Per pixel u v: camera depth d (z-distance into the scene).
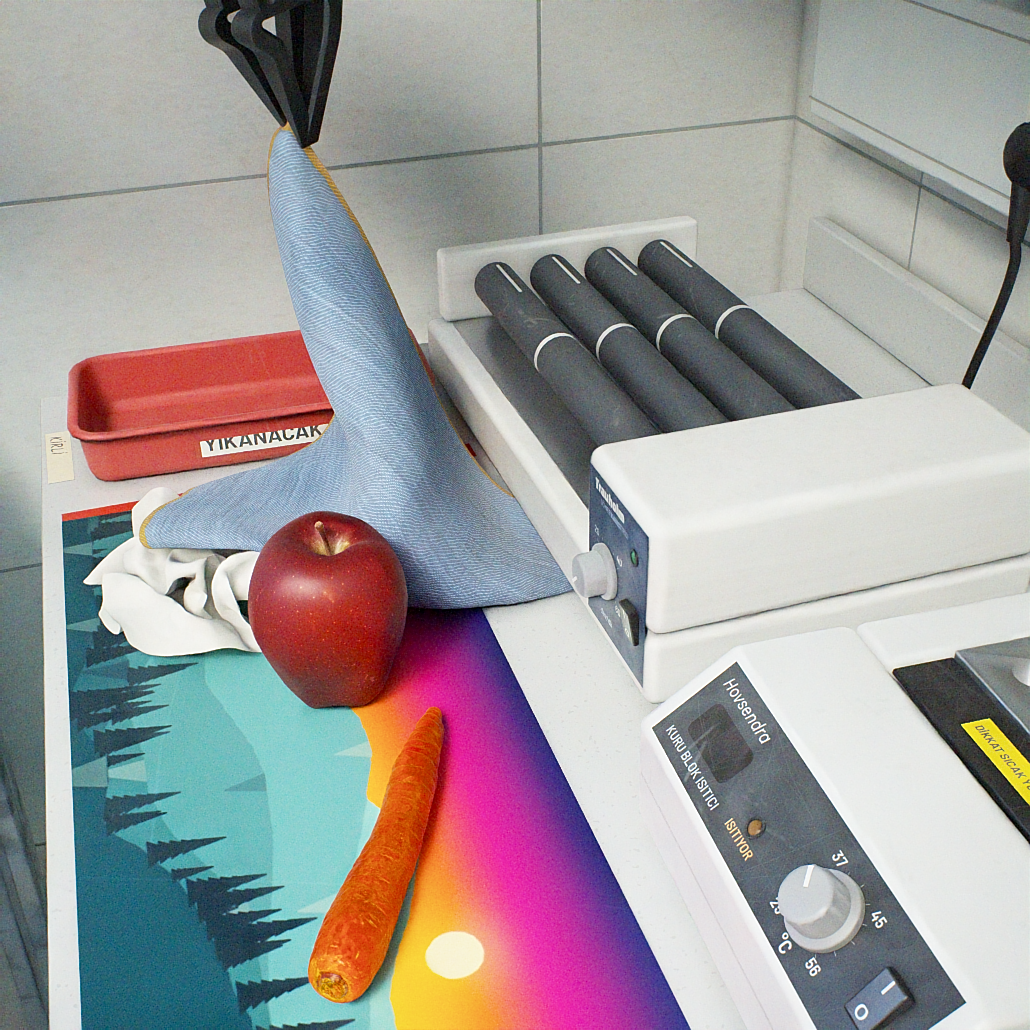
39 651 1.136
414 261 1.058
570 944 0.527
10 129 0.921
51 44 0.902
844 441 0.642
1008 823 0.455
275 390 0.948
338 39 0.659
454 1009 0.502
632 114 1.050
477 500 0.753
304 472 0.772
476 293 0.911
